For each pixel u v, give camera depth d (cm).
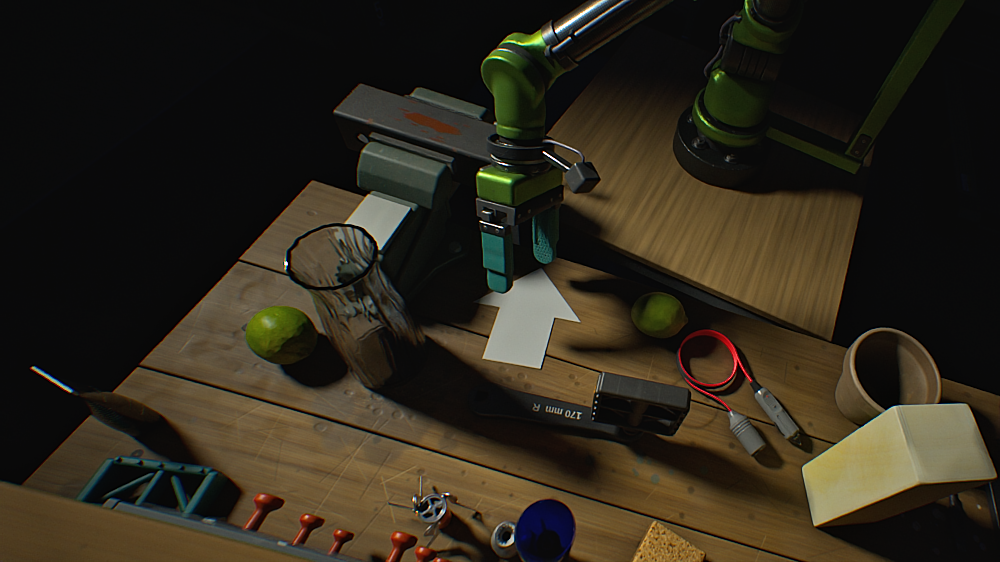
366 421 56.5
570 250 181.2
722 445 62.7
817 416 67.1
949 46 273.7
